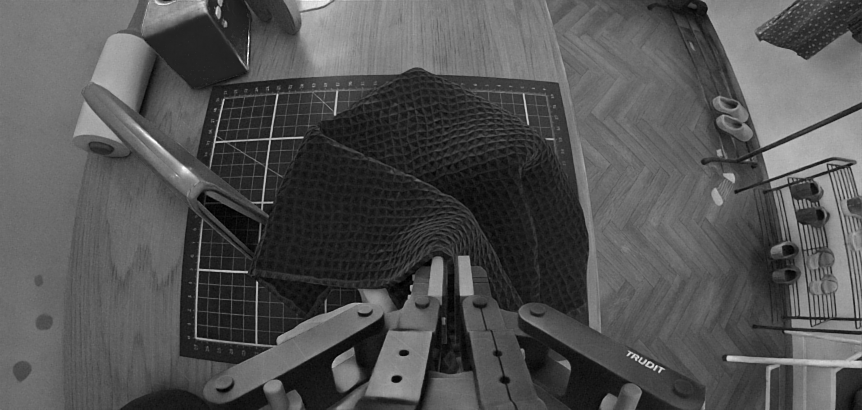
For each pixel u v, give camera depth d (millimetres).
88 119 179
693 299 1110
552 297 204
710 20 1496
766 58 1166
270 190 220
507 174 176
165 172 120
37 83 173
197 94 240
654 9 1504
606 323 1078
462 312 102
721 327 1084
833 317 810
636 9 1486
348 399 68
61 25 186
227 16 207
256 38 255
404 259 163
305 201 192
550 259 208
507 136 188
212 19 179
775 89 1146
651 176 1230
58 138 203
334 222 197
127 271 201
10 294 152
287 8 219
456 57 257
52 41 180
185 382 186
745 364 1043
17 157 162
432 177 207
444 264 136
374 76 246
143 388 181
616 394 67
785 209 1144
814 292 813
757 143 1296
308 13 263
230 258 208
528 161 189
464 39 262
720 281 1133
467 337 87
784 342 1069
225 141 228
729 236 1186
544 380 91
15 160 161
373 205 198
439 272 129
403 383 65
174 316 197
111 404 175
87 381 177
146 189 218
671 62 1405
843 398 590
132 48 206
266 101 237
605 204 1187
